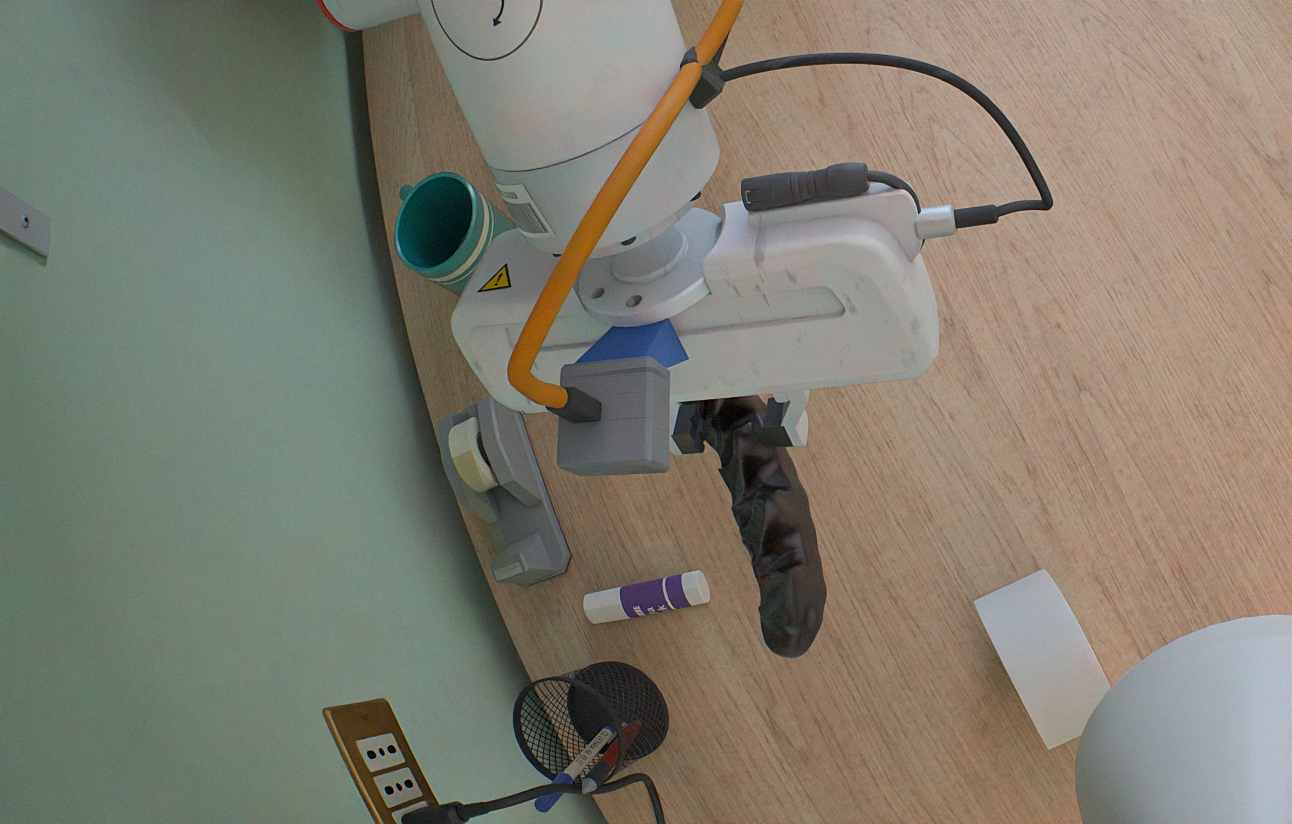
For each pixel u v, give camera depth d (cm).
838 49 69.7
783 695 53.8
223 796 19.9
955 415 60.1
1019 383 60.7
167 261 35.1
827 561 56.9
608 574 56.6
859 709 53.5
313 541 40.8
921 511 58.0
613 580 56.4
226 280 41.8
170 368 32.4
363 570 44.9
